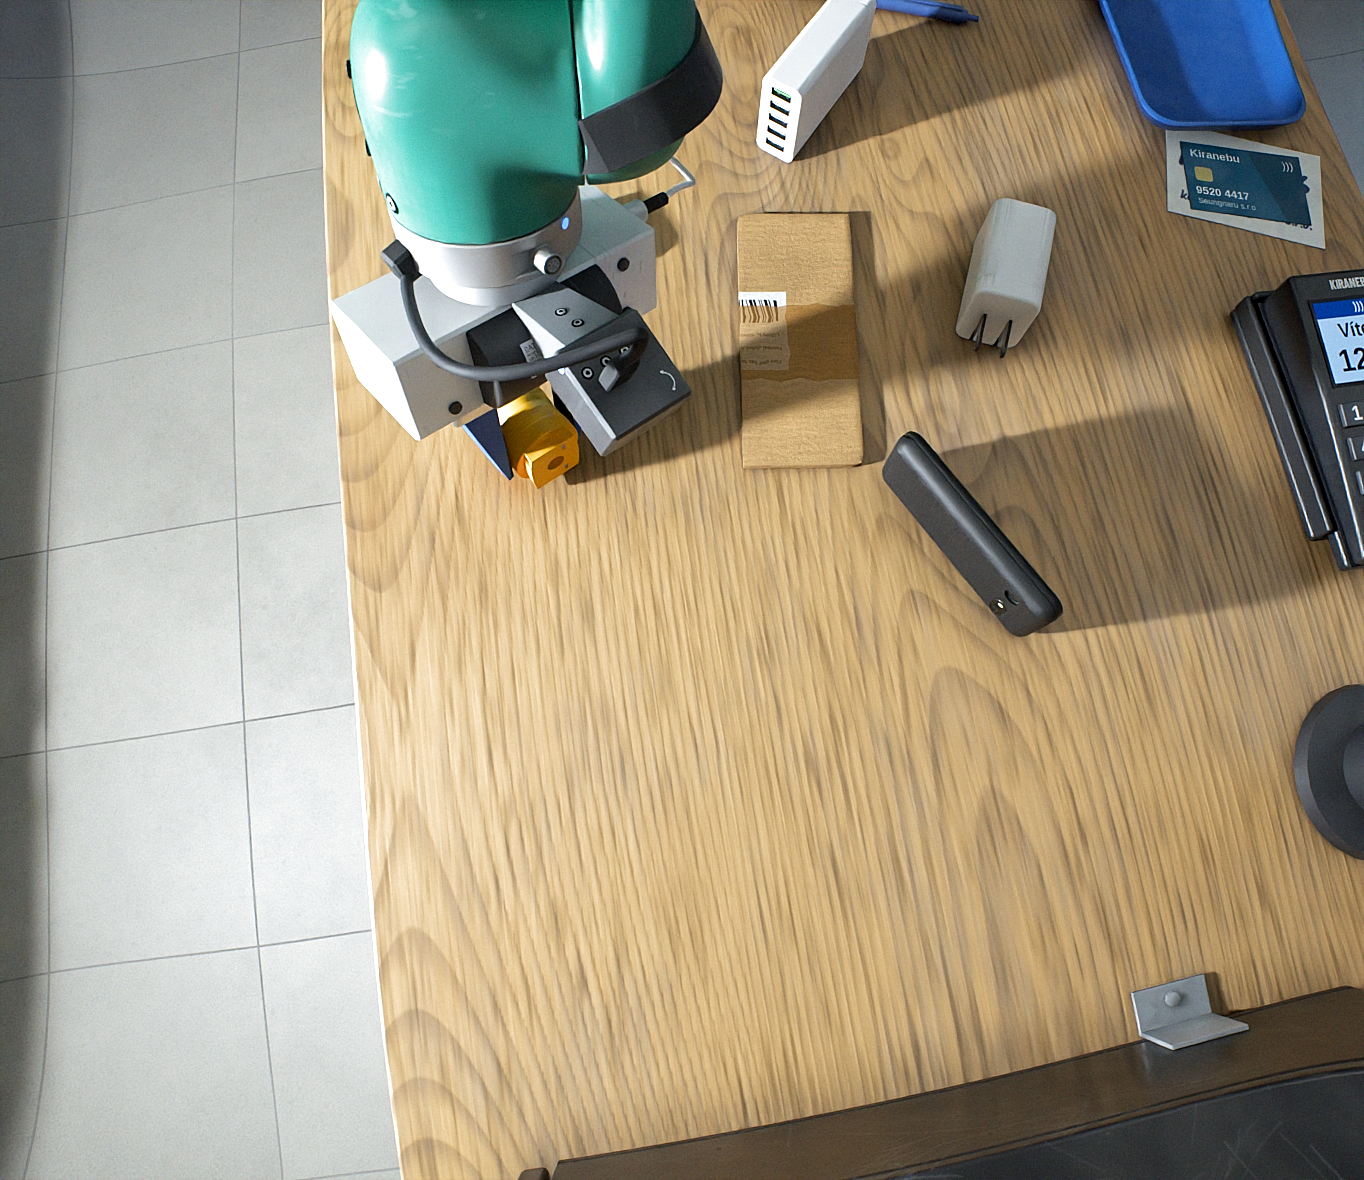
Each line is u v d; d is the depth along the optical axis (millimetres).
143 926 1288
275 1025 1258
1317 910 448
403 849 450
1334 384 477
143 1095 1226
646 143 318
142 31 1723
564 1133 418
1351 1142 332
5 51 1699
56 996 1258
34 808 1328
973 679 478
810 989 437
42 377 1518
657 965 438
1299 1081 337
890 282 540
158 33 1723
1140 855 455
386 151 317
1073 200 558
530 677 474
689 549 494
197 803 1337
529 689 472
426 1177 411
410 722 467
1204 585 494
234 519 1455
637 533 496
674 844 453
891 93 577
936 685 477
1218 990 438
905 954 441
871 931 444
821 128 569
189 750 1358
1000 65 586
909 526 500
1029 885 451
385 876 447
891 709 473
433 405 388
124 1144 1210
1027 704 475
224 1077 1236
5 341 1536
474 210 332
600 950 440
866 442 513
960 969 440
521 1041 428
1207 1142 330
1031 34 594
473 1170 412
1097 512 504
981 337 500
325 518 1458
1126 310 538
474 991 434
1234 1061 366
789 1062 428
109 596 1418
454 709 469
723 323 531
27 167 1634
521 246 350
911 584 491
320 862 1319
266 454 1486
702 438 512
